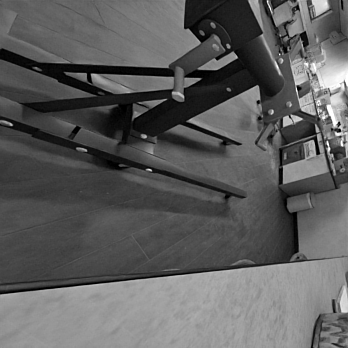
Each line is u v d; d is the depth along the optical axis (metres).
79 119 0.552
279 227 1.863
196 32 0.317
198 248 0.848
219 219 1.035
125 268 0.568
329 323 0.157
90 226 0.516
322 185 2.248
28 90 0.468
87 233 0.507
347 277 0.561
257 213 1.486
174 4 1.130
